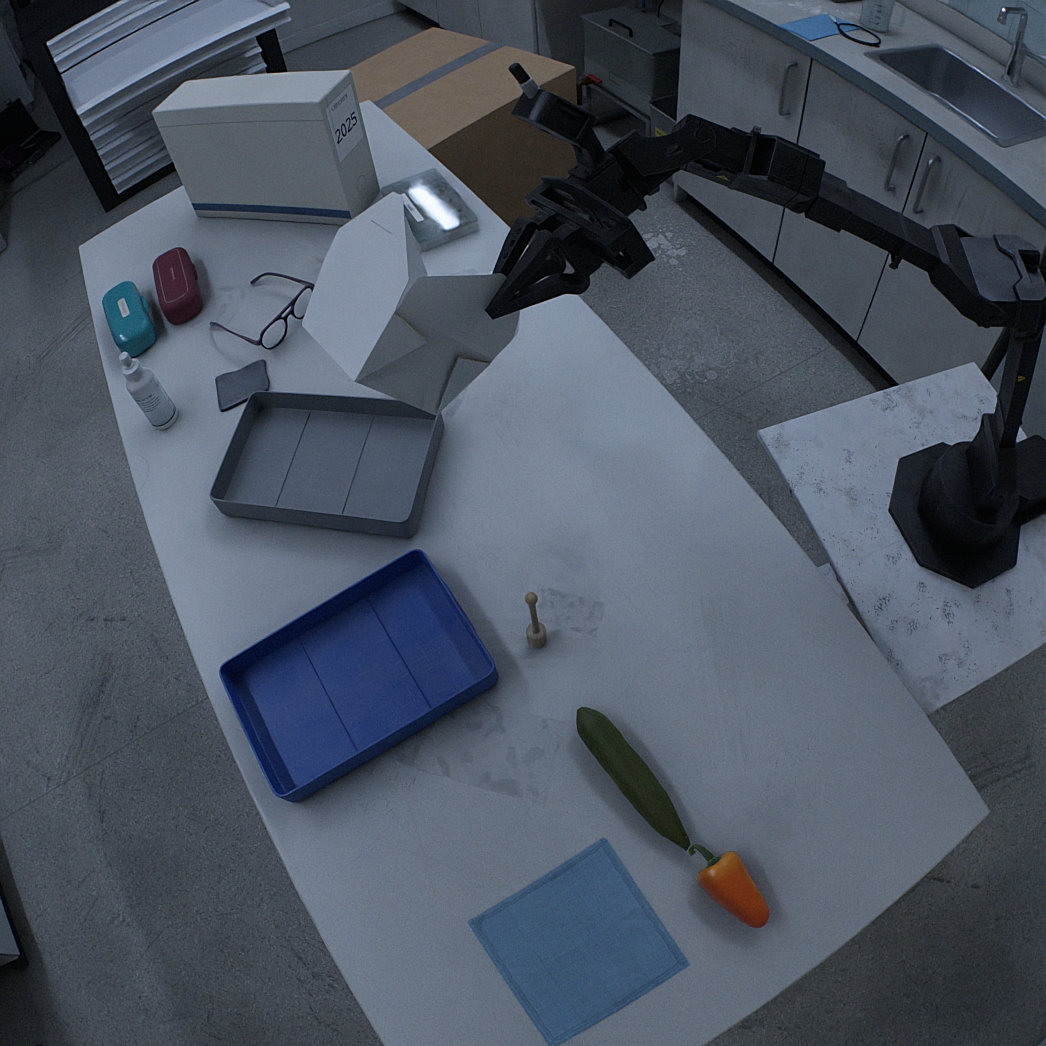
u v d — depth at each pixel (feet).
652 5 8.319
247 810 5.332
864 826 2.252
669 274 7.386
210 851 5.197
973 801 2.232
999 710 5.163
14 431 7.298
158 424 3.165
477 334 1.898
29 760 5.578
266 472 3.013
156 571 6.306
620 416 3.030
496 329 1.911
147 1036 4.514
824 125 5.163
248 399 3.054
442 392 1.998
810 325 6.984
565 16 7.966
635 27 7.230
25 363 7.796
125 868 5.145
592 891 2.251
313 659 2.650
